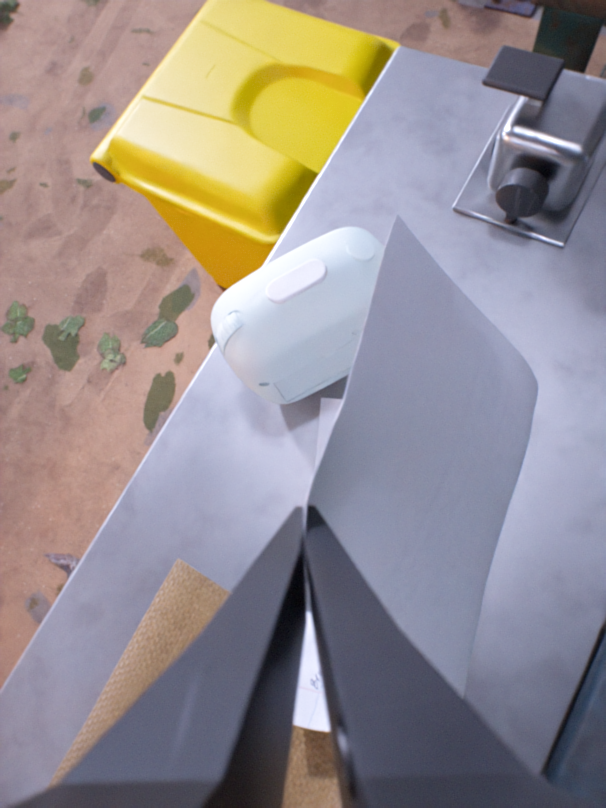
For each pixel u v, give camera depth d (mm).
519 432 205
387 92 303
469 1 1308
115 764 52
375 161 291
